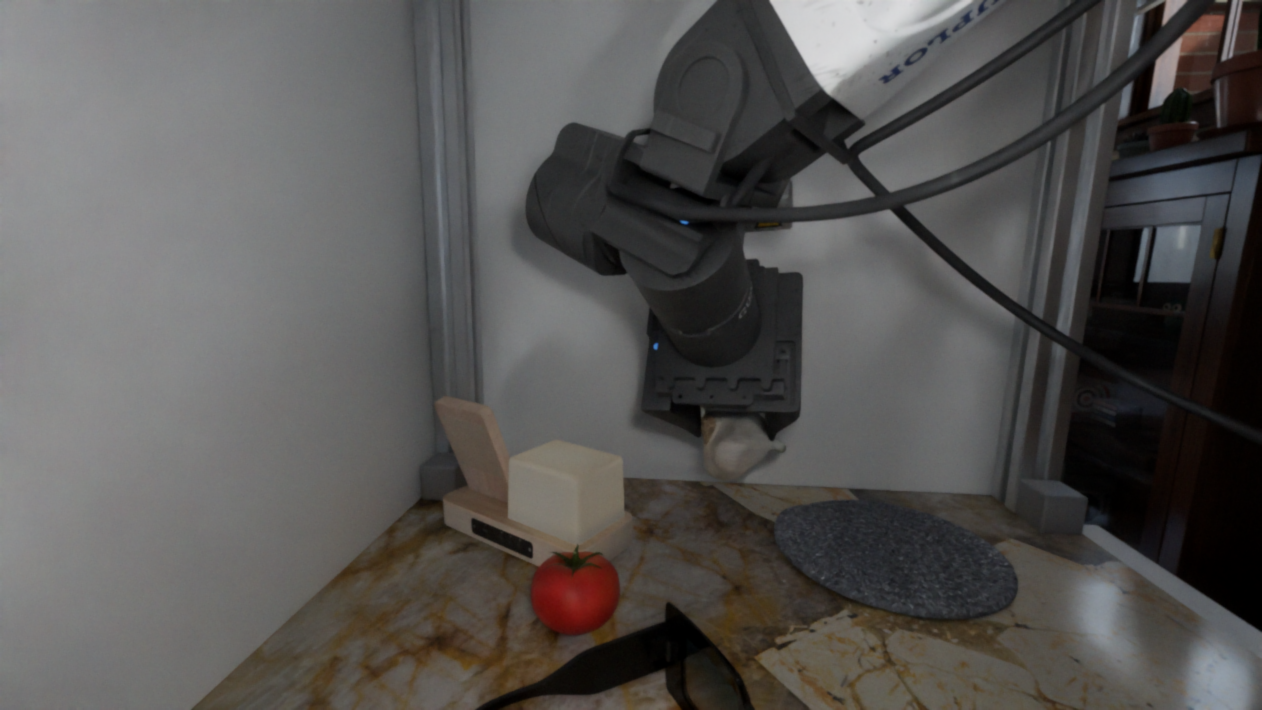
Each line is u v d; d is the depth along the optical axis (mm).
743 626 367
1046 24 207
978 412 562
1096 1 197
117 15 246
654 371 379
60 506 229
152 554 270
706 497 563
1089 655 344
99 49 239
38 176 218
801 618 376
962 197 528
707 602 392
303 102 366
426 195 534
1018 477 531
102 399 244
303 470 377
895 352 559
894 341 557
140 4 256
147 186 262
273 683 313
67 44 226
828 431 579
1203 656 345
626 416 596
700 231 251
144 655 267
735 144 222
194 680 295
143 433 263
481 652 340
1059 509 492
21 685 217
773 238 550
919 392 564
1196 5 158
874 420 573
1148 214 1291
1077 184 482
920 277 544
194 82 285
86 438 238
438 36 515
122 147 250
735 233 251
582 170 288
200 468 295
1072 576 430
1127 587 417
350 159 419
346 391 423
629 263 264
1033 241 516
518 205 567
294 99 358
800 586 413
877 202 194
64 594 231
